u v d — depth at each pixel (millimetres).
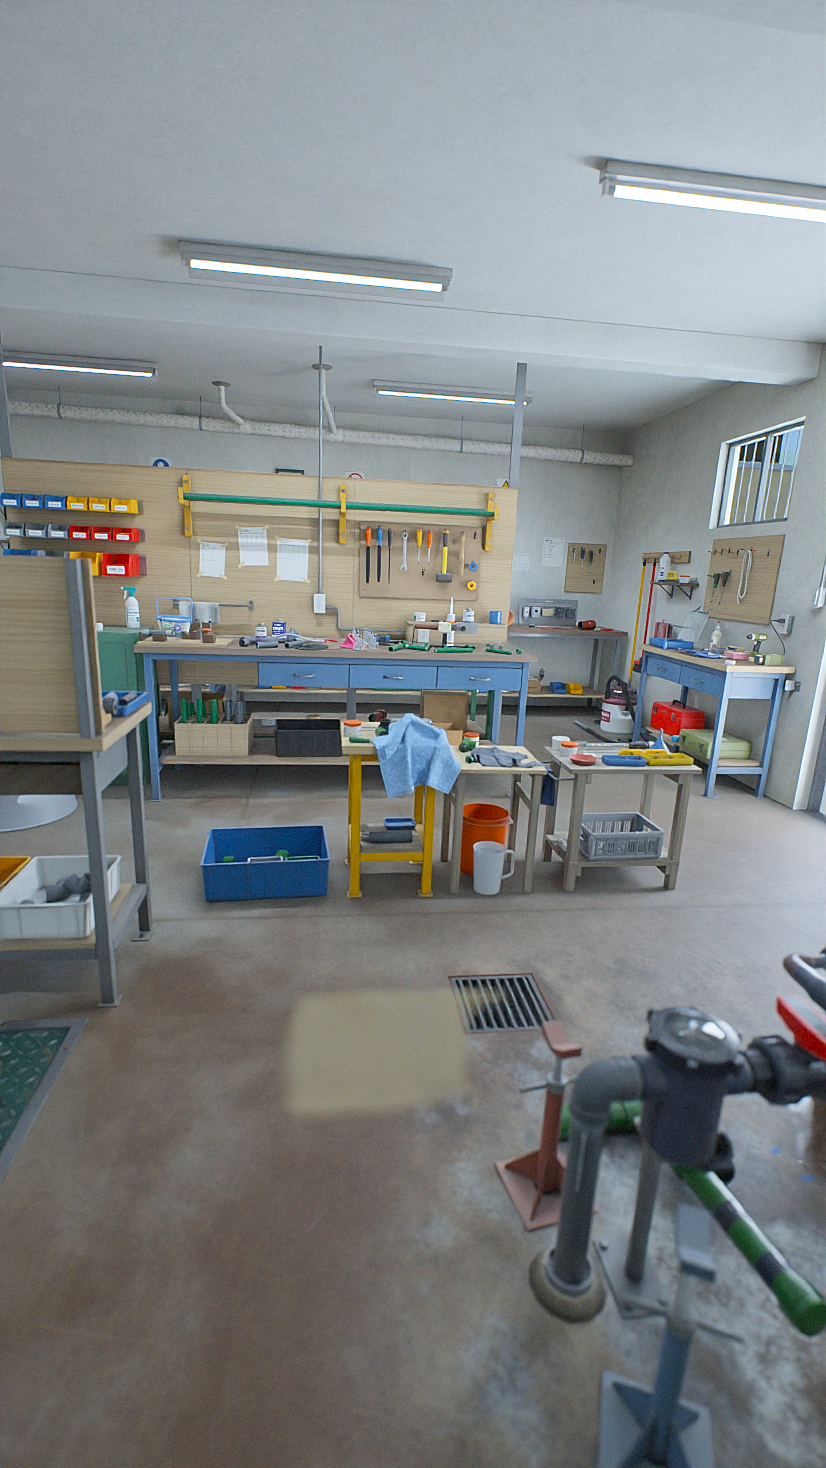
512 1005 2249
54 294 3374
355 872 2766
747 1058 1206
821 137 2120
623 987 2253
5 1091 1709
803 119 2042
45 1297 1238
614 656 6703
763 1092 1196
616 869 3167
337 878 2956
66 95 2073
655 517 5885
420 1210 1437
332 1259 1327
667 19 1699
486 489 4249
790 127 2080
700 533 5173
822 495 3899
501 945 2477
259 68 1926
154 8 1732
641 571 6140
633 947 2501
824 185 2372
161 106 2105
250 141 2260
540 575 6739
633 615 6294
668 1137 1177
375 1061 1866
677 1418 1058
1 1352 1150
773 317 3556
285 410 6067
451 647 4107
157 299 3434
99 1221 1384
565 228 2738
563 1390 1129
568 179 2400
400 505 4066
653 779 3175
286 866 2719
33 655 1767
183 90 2029
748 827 3788
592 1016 2097
